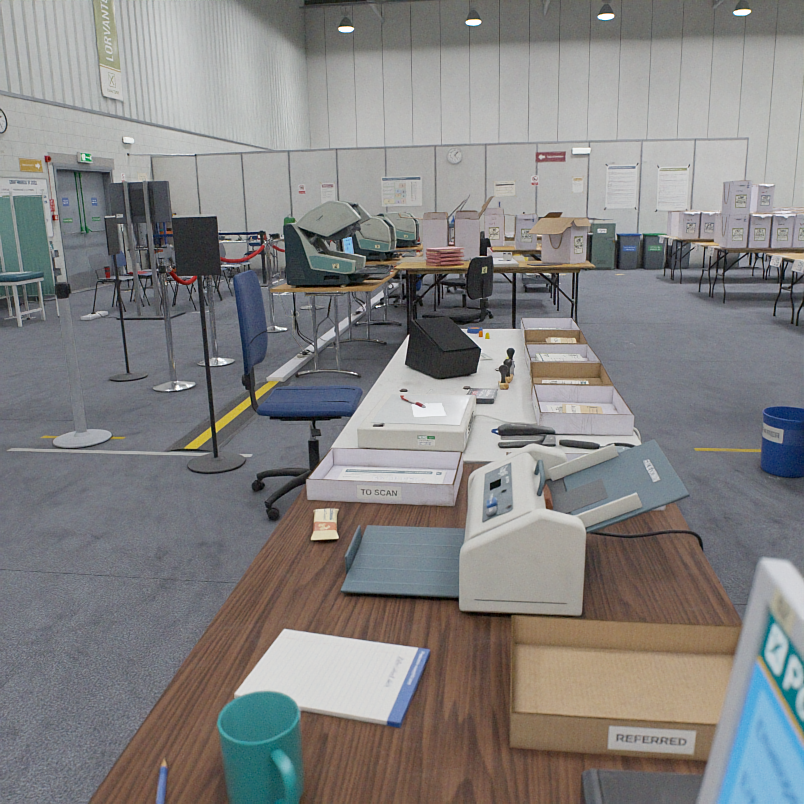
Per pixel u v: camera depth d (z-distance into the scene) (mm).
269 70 23444
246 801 697
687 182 14223
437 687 900
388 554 1222
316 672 924
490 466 1294
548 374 2454
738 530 3015
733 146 13943
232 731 738
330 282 5631
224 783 752
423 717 847
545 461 1272
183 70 17064
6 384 5943
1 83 10734
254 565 1222
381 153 14843
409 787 743
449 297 10700
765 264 15074
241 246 15728
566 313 8947
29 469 3939
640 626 948
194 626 2418
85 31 12864
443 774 759
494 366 2657
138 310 9452
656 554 1224
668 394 5150
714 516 3156
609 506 1029
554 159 14434
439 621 1045
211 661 962
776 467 3585
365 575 1154
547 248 6974
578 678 903
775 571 360
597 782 668
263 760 682
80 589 2667
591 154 14327
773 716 343
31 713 1995
